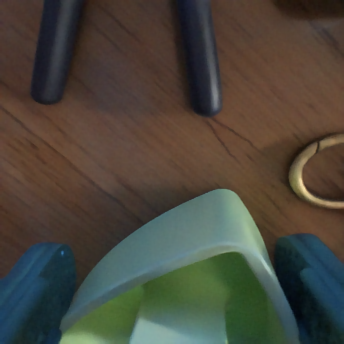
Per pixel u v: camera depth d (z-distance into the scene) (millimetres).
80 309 89
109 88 103
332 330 69
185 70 97
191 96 92
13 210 132
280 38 90
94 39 97
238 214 92
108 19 94
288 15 87
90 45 98
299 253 85
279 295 77
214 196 107
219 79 89
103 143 112
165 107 103
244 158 107
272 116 100
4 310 67
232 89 98
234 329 136
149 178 116
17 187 126
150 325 102
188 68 88
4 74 106
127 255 102
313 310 78
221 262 120
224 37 92
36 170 121
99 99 105
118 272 92
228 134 104
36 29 98
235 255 118
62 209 128
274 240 121
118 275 89
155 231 107
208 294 120
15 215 133
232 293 122
